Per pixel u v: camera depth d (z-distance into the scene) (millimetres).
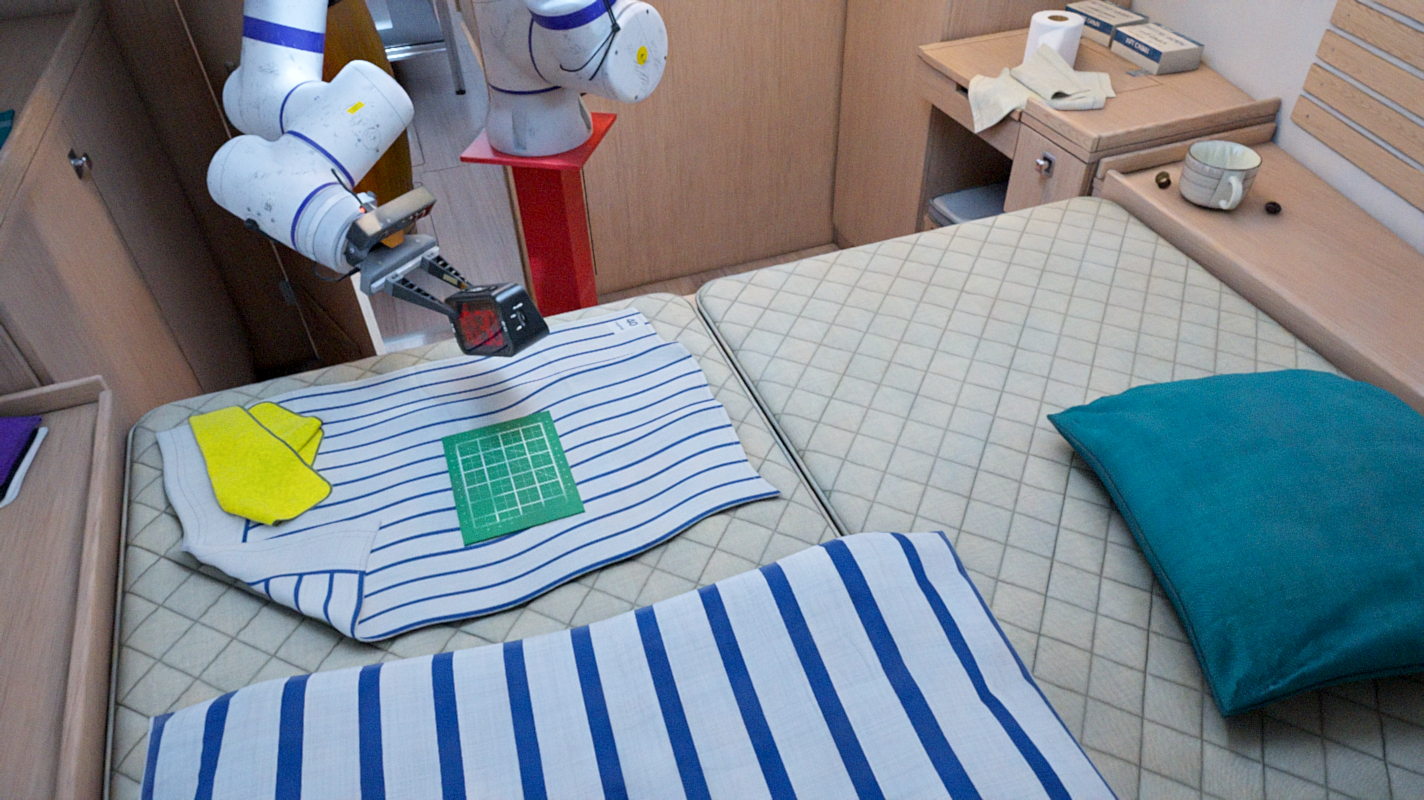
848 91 2428
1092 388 1127
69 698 800
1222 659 773
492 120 1635
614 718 602
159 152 1926
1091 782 560
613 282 2601
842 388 1138
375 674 630
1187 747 766
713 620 646
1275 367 1146
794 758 564
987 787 538
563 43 1410
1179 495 864
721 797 549
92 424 1134
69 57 1505
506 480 1014
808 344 1209
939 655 620
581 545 943
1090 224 1428
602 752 582
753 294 1302
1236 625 775
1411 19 1349
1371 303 1266
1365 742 765
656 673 620
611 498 994
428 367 1178
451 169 3250
